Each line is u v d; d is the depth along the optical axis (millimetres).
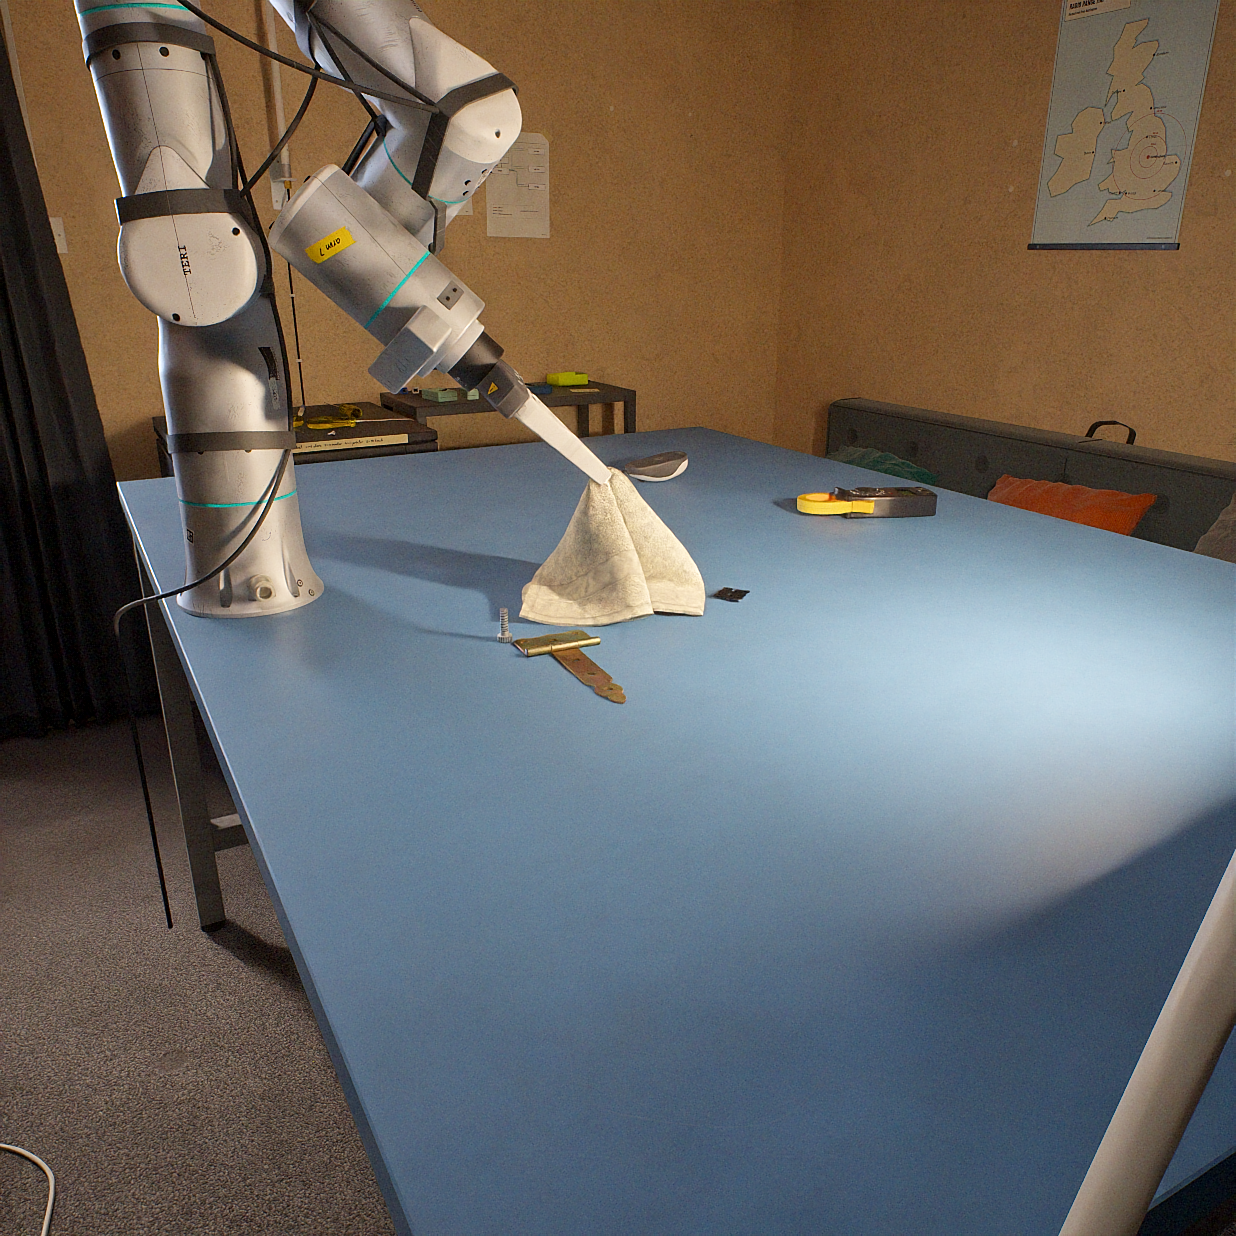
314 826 694
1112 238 2506
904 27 2967
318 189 908
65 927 2031
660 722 847
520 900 615
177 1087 1641
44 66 2445
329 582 1209
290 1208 1433
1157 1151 218
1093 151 2511
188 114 902
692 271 3465
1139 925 591
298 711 869
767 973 552
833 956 565
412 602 1139
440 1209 416
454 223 3028
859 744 808
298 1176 1483
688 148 3323
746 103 3376
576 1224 410
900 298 3158
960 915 600
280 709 872
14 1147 1523
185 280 928
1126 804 720
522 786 746
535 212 3137
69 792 2540
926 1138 449
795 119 3440
